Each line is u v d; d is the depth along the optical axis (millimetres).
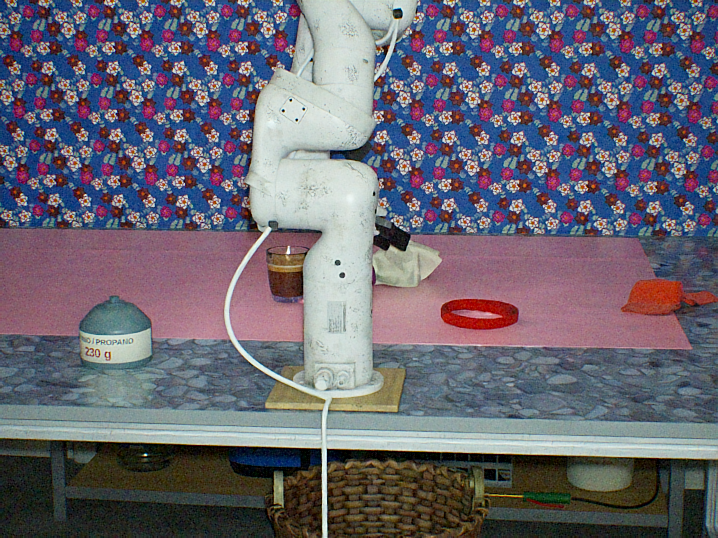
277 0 3047
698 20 2970
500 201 3094
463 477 3174
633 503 3603
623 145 3042
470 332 2271
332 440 1887
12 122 3163
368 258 1901
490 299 2493
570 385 1987
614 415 1855
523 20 3006
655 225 3072
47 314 2396
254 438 1897
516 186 3083
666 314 2379
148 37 3092
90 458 4194
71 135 3156
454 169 3089
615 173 3056
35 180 3187
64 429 1928
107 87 3125
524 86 3035
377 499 3302
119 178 3167
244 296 2519
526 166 3072
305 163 1886
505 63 3029
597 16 2989
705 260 2816
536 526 3717
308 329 1920
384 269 2631
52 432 1924
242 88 3096
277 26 3059
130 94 3123
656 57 2995
